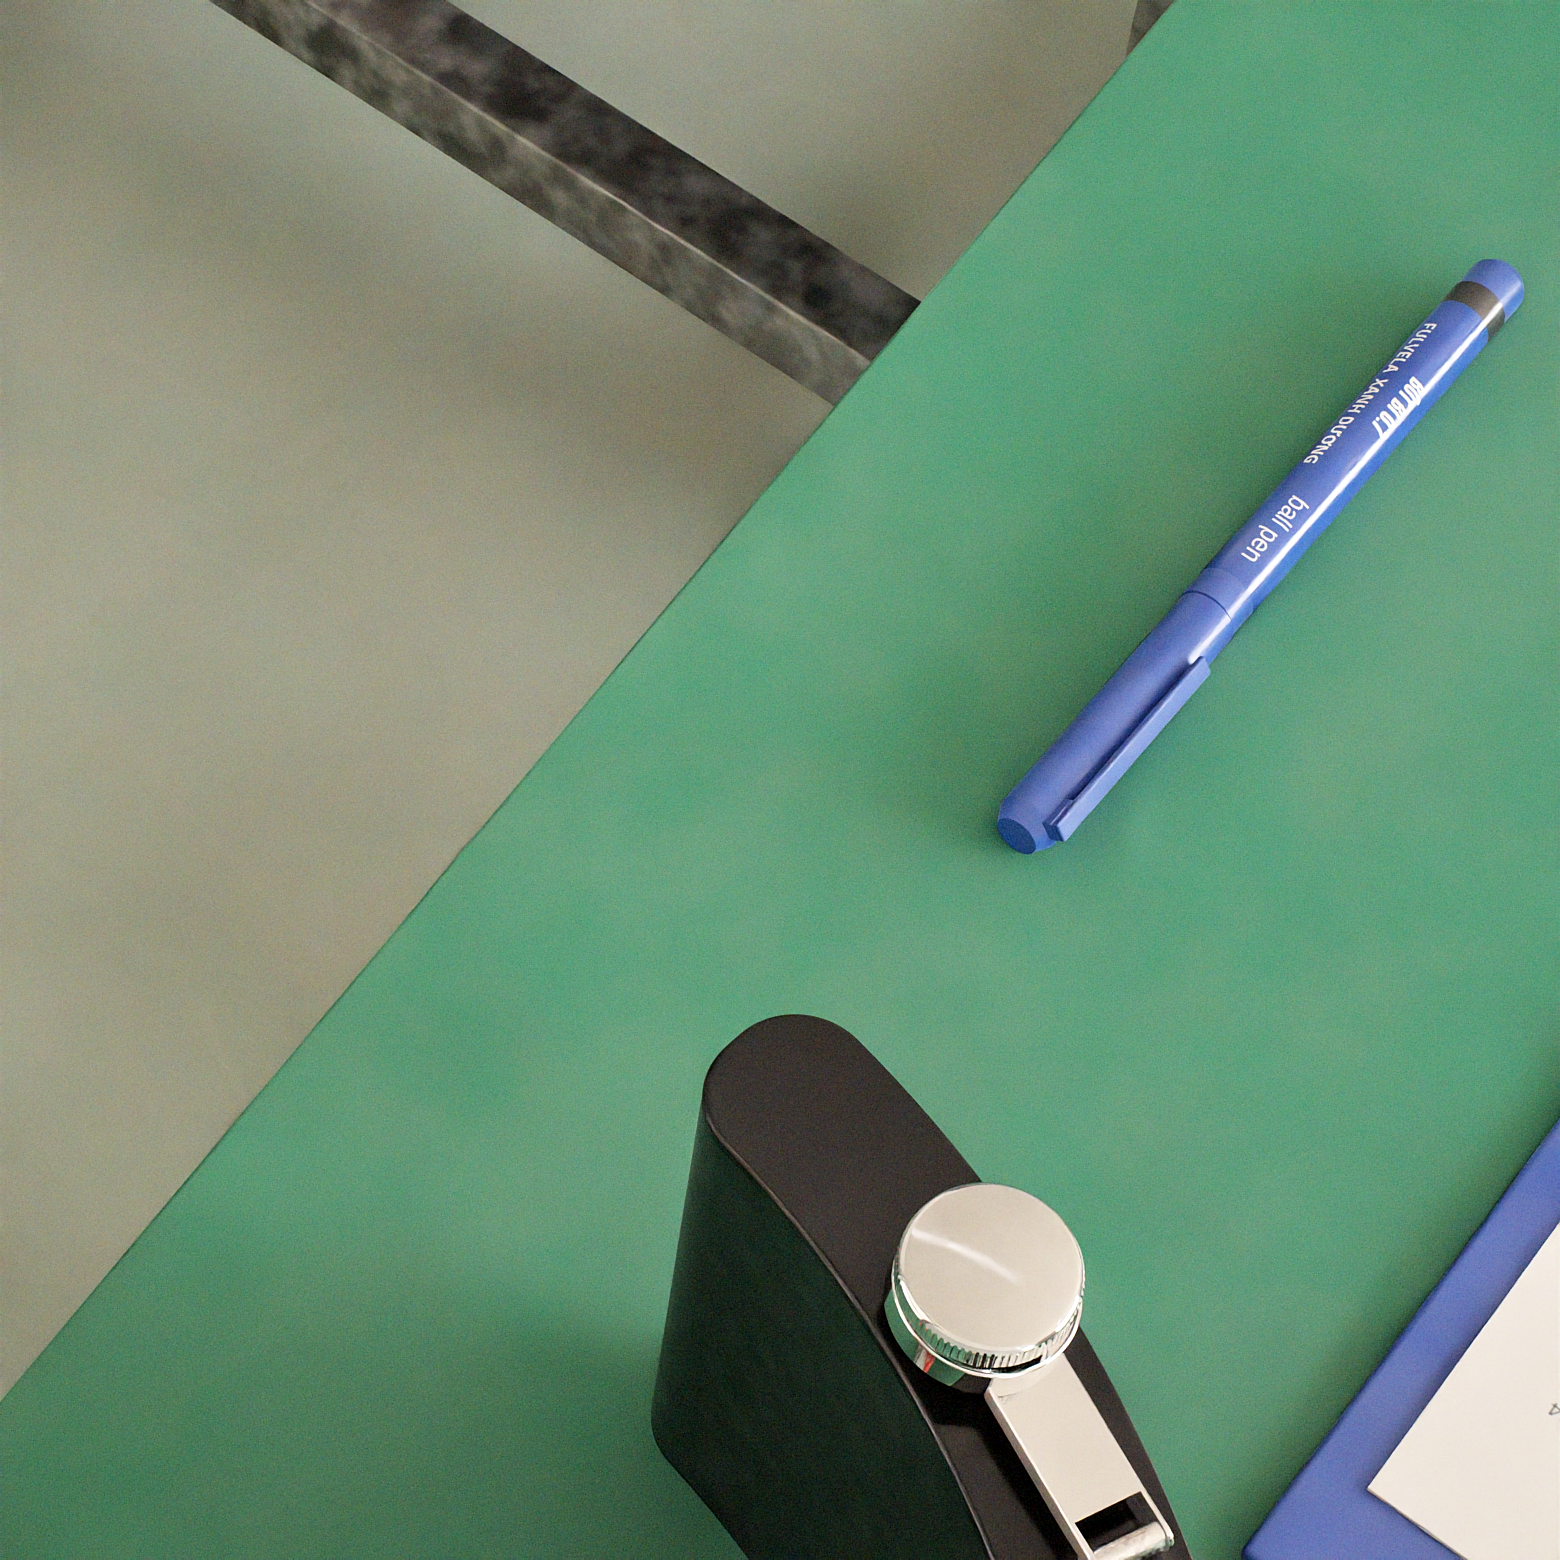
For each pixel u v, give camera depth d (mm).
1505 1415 571
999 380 667
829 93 1835
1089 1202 587
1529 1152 598
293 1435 556
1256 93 707
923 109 1835
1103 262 683
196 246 1753
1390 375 663
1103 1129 594
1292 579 651
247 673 1637
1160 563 650
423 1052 590
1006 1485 458
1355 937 615
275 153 1785
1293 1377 575
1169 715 623
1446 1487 564
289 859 1592
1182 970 609
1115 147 697
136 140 1782
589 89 1823
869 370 666
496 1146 583
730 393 1737
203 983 1559
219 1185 576
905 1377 464
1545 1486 565
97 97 1793
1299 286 684
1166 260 685
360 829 1602
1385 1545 559
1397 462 666
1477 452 668
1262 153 700
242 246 1756
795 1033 487
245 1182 576
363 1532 550
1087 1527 456
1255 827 625
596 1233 577
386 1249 573
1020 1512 457
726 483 1711
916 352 669
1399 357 666
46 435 1692
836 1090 483
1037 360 670
